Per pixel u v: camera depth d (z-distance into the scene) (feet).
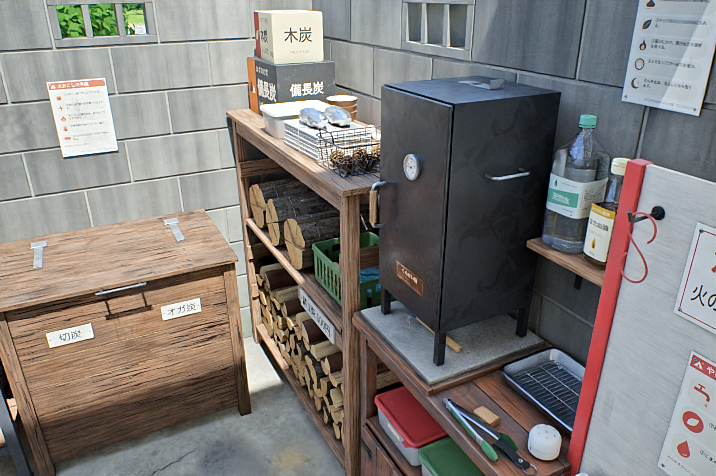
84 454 7.547
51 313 6.427
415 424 5.423
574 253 4.191
